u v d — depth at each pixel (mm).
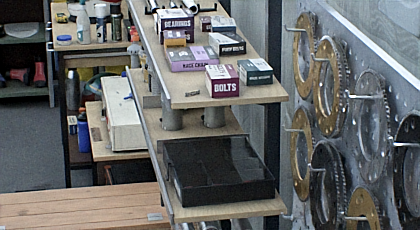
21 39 6537
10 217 4086
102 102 5019
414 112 1548
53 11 5630
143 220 4048
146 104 3291
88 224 4018
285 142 3021
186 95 2455
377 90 1718
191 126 3128
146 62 3441
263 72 2526
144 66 3434
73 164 5189
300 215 2399
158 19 2922
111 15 4984
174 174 2661
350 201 1907
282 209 2558
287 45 2867
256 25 3288
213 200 2580
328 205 2141
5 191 5440
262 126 3278
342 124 1914
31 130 6318
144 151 4397
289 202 2973
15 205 4194
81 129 5264
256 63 2576
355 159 1926
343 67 1899
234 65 2699
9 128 6356
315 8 2145
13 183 5540
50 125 6400
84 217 4079
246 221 2864
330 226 1995
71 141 5465
